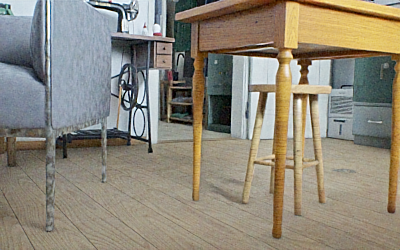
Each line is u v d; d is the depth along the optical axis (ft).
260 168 7.470
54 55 3.825
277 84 3.766
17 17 5.743
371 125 10.858
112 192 5.473
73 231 3.953
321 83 12.666
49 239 3.730
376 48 4.366
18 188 5.557
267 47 4.331
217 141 11.312
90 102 4.986
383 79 10.532
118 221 4.285
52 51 3.796
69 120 4.253
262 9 3.937
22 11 8.666
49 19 3.768
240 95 11.977
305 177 6.774
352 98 12.160
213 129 14.243
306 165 4.828
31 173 6.535
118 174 6.630
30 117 3.840
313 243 3.800
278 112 3.778
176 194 5.455
